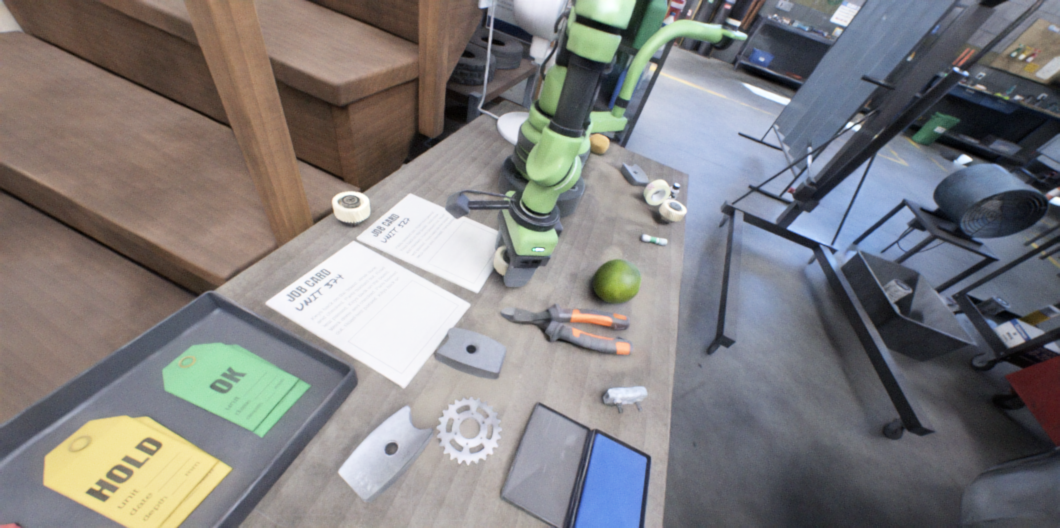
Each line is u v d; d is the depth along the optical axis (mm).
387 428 347
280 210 486
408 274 506
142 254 662
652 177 913
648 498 377
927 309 2137
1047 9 5616
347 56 609
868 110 6876
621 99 704
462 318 480
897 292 2189
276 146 436
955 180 2315
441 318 468
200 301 382
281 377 368
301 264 481
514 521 335
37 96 664
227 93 381
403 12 713
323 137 654
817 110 3221
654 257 676
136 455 299
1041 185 5421
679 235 750
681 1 2571
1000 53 6071
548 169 381
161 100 743
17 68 707
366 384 391
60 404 302
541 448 384
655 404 457
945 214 2457
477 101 1149
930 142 6211
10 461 283
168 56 678
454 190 678
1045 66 5959
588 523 336
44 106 650
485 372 417
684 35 651
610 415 432
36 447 292
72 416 311
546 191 407
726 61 7539
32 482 278
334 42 640
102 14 675
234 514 274
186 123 709
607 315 506
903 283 2216
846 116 2733
